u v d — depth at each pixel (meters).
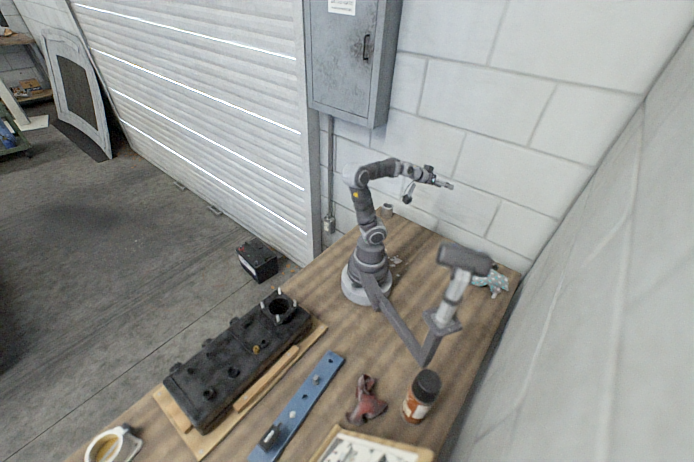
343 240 1.202
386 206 1.330
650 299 0.231
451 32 0.952
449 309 0.550
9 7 3.926
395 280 1.057
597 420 0.213
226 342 0.773
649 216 0.320
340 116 1.272
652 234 0.289
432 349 0.651
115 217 2.602
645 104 0.722
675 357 0.173
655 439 0.155
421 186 1.313
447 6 0.924
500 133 1.007
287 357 0.802
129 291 2.030
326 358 0.819
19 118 3.846
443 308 0.558
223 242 2.416
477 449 0.484
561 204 0.996
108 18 2.323
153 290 2.043
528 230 1.109
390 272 1.084
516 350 0.604
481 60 0.938
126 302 1.965
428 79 1.068
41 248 2.299
